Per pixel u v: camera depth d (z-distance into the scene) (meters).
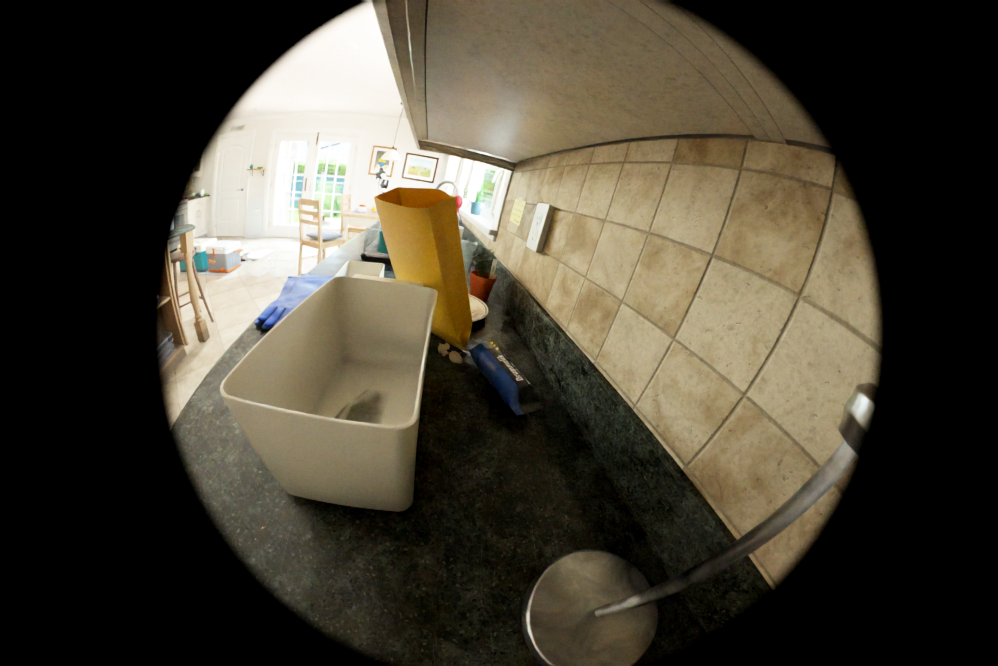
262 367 0.167
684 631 0.127
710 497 0.194
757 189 0.169
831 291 0.114
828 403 0.111
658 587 0.112
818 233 0.120
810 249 0.129
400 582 0.154
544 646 0.120
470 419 0.365
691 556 0.180
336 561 0.147
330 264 0.741
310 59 1.127
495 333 0.623
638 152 0.316
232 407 0.112
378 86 2.048
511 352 0.564
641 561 0.214
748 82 0.092
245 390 0.141
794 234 0.142
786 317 0.154
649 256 0.307
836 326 0.111
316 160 3.301
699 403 0.229
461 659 0.104
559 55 0.161
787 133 0.114
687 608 0.154
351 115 3.112
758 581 0.106
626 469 0.295
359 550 0.166
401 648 0.099
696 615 0.139
